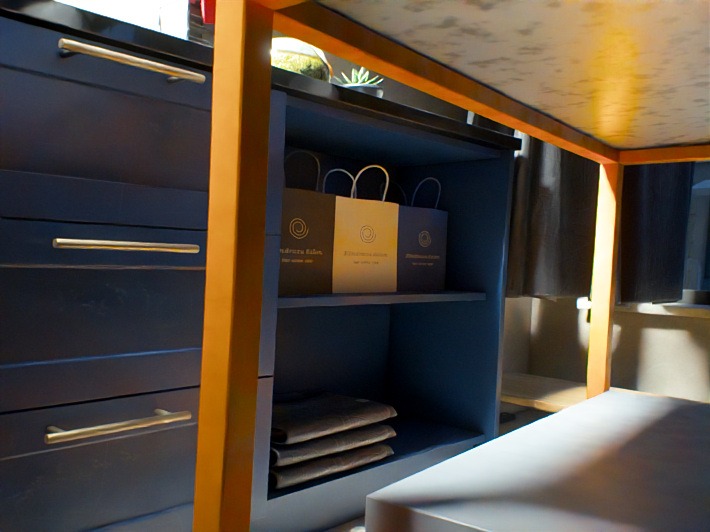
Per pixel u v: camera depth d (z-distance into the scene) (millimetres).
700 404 1028
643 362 1933
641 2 539
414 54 674
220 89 507
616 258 1237
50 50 731
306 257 1135
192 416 886
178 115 853
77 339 777
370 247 1281
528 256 1527
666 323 1892
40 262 735
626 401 1030
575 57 684
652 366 1916
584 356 2048
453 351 1500
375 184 1559
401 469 1290
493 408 1432
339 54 617
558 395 1632
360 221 1261
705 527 539
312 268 1148
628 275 1427
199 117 875
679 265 1625
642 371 1935
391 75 680
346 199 1236
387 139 1251
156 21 918
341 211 1228
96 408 791
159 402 850
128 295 818
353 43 597
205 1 881
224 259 504
